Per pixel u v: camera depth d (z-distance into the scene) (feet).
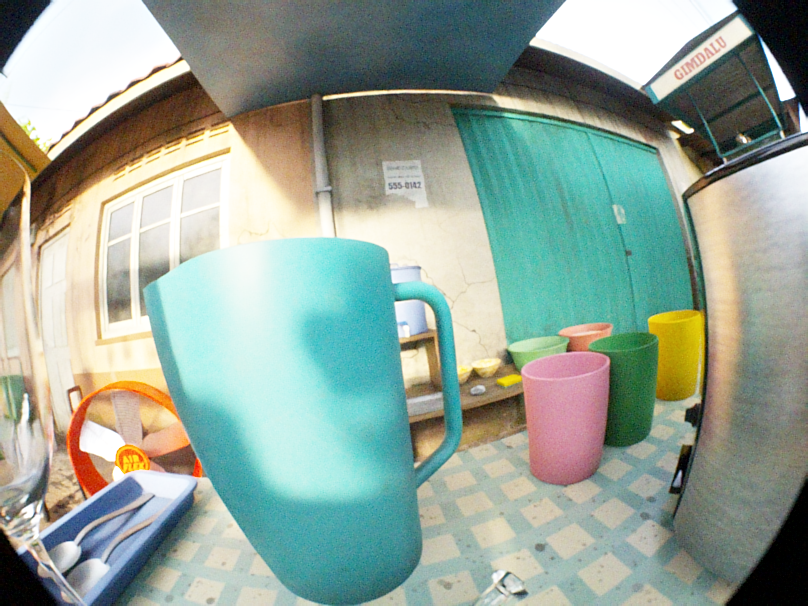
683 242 6.482
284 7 2.177
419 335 4.006
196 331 0.280
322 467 0.292
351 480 0.307
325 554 0.280
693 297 6.416
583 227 5.804
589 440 0.492
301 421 0.288
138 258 4.707
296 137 4.994
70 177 4.141
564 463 0.512
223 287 0.275
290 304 0.293
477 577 0.318
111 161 4.379
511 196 5.647
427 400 3.860
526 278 5.527
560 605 0.187
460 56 3.957
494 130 5.754
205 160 4.946
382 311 0.387
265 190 4.868
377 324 0.372
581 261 5.731
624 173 6.277
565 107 5.868
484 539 0.420
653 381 0.522
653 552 0.181
